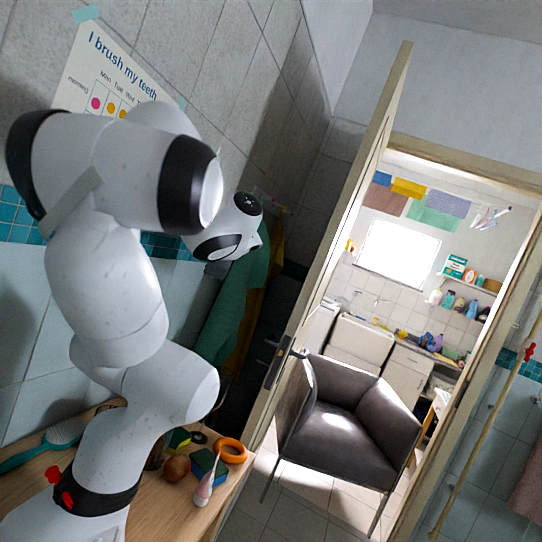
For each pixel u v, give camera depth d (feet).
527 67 5.597
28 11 1.586
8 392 2.301
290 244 6.609
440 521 5.749
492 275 12.806
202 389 1.736
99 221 1.156
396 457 6.501
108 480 1.807
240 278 4.617
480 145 5.775
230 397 6.921
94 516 1.793
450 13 5.638
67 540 1.725
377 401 7.455
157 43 2.290
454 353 12.601
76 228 1.147
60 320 2.464
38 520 1.741
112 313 1.211
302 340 5.511
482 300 12.891
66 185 1.120
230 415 6.919
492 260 12.808
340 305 13.807
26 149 1.105
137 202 1.126
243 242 2.732
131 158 1.091
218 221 2.427
